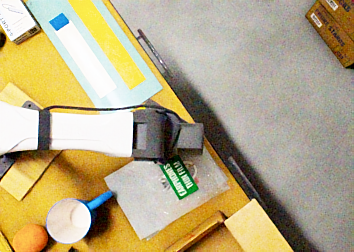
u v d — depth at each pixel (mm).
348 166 1617
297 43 1674
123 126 461
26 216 781
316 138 1632
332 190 1610
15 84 808
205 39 1687
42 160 780
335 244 1588
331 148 1626
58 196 783
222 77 1669
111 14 817
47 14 816
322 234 1594
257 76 1665
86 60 803
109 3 819
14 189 776
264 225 645
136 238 770
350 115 1638
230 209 771
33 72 809
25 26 788
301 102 1649
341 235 1591
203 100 1661
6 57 814
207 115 1655
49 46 814
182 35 1692
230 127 1647
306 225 1599
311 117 1641
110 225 774
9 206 784
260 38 1681
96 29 809
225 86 1665
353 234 1590
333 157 1623
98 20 811
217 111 1655
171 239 768
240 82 1665
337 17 1448
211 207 772
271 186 1618
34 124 398
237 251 758
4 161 775
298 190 1614
